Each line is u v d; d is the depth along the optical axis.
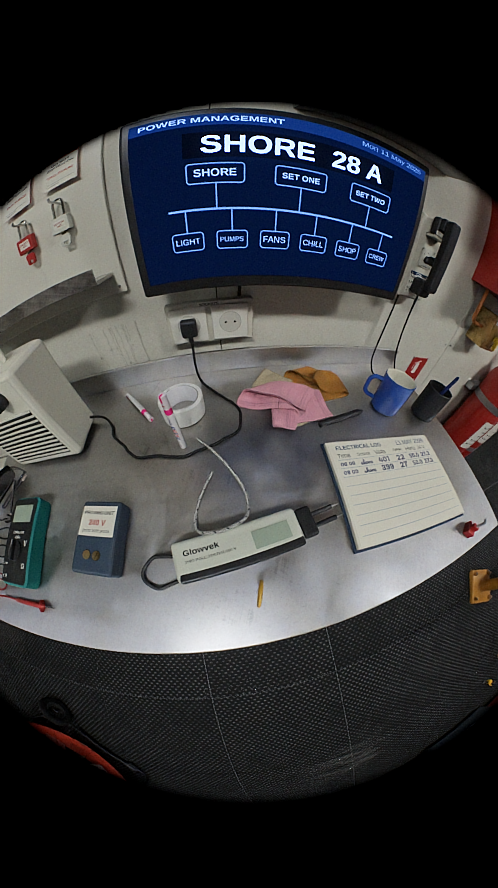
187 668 0.649
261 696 0.581
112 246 0.236
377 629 0.735
